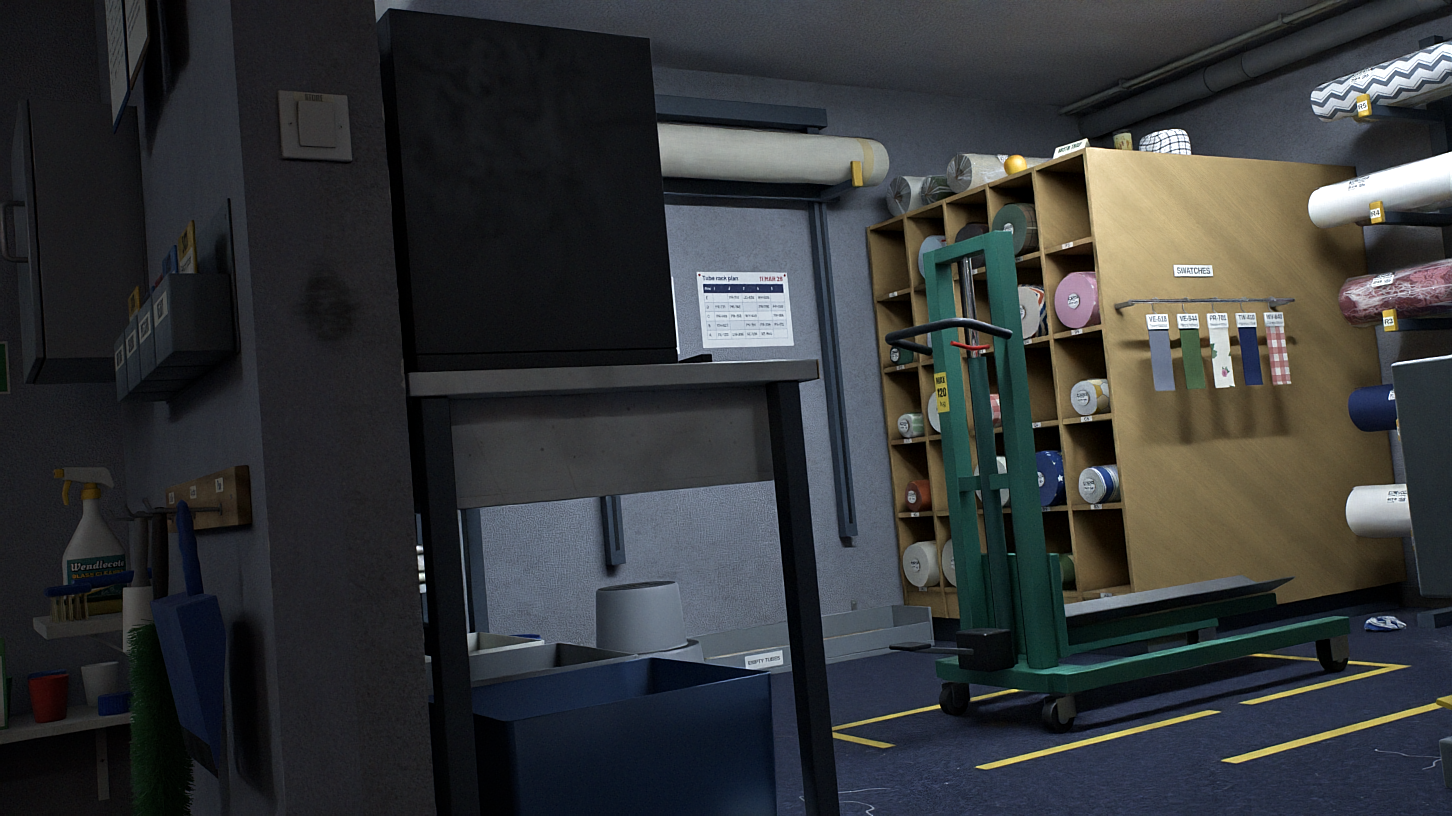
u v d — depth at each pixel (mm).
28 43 2802
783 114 5201
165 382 1952
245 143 1608
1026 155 5969
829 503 5215
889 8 4620
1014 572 3507
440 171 1779
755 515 5032
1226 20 5109
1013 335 3415
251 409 1627
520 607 4509
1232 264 4695
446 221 1776
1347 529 4870
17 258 2283
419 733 1641
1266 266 4790
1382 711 3212
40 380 2543
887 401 5369
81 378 2568
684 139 4702
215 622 1606
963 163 4934
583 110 1900
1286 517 4701
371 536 1636
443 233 1772
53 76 2819
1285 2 4968
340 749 1591
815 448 5208
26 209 2273
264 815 1663
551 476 1880
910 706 3823
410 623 1649
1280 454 4721
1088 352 4624
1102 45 5269
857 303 5390
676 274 4963
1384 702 3314
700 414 2017
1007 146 5914
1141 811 2507
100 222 2328
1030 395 4791
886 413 5367
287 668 1569
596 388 1851
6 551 2683
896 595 5337
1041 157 6016
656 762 1955
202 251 1850
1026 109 5999
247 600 1703
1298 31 5183
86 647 2738
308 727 1575
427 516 1723
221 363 1766
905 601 5316
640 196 1934
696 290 5001
